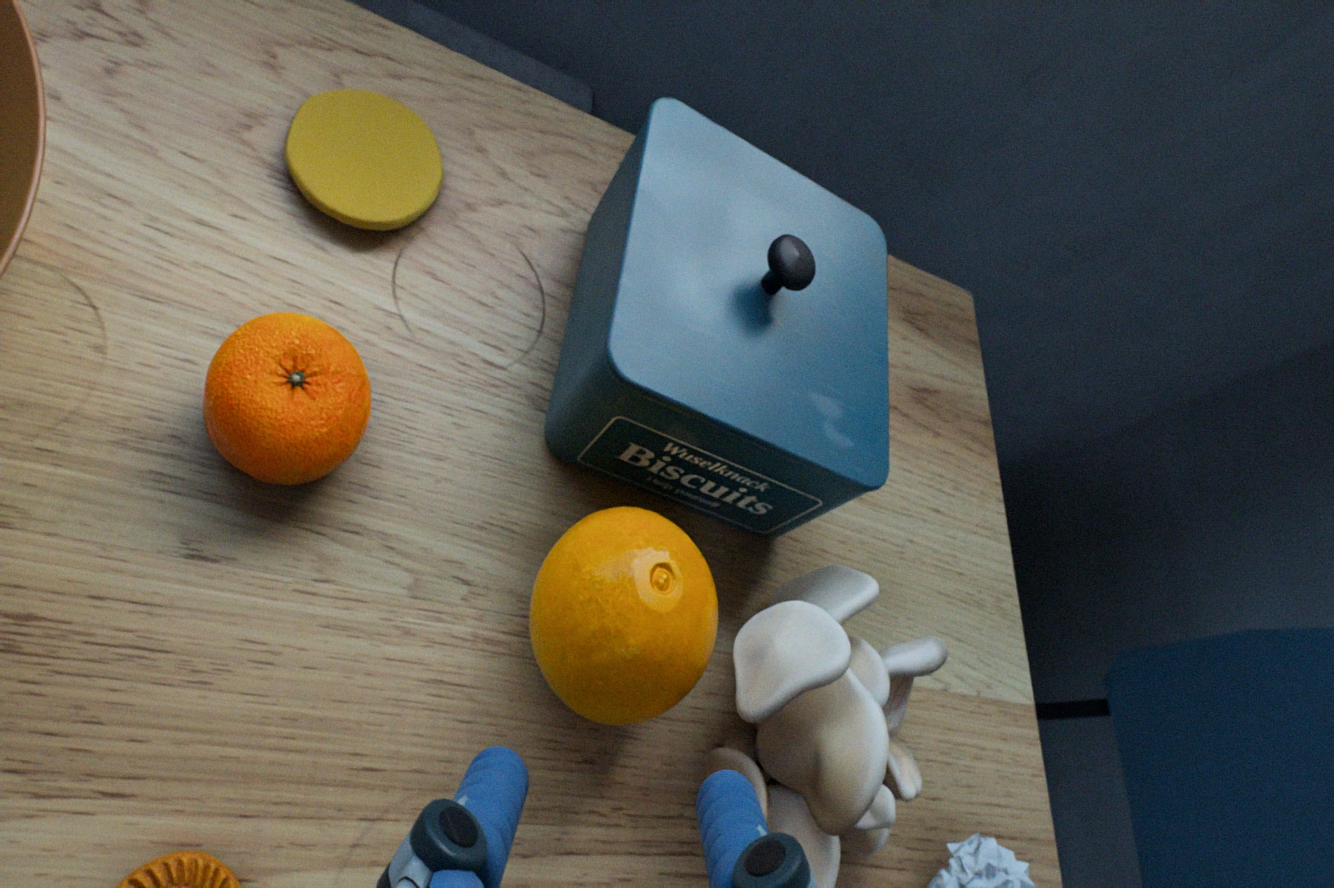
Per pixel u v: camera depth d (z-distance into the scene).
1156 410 1.094
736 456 0.328
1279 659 0.658
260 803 0.264
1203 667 0.704
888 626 0.428
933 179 0.734
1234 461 0.994
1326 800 0.609
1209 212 0.751
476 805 0.152
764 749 0.315
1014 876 0.350
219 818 0.257
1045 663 1.183
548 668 0.287
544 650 0.285
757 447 0.319
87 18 0.331
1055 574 1.200
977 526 0.494
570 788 0.315
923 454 0.493
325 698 0.285
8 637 0.247
